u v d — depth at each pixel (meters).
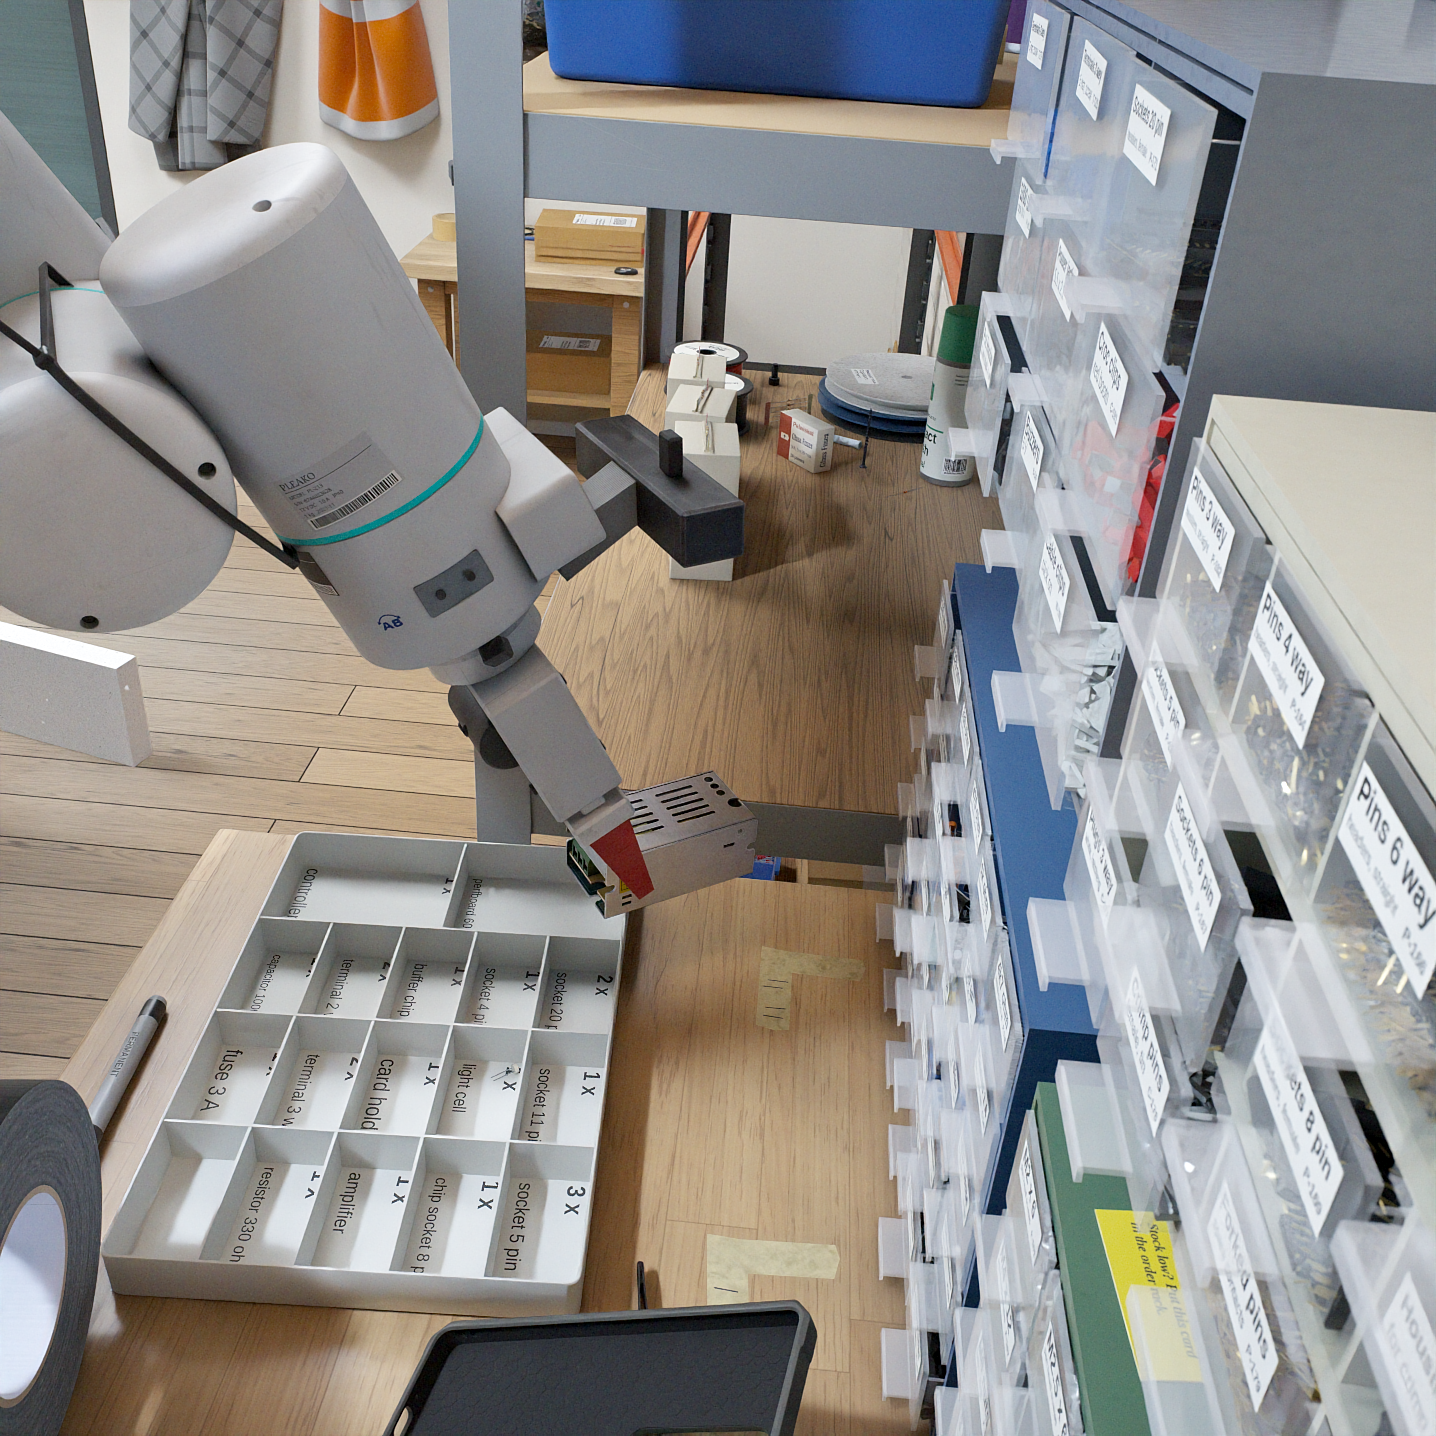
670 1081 0.720
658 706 0.997
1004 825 0.536
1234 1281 0.241
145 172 3.761
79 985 2.030
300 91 3.627
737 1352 0.518
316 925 0.772
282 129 3.678
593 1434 0.511
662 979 0.785
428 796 2.482
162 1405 0.557
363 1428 0.553
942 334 1.331
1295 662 0.239
